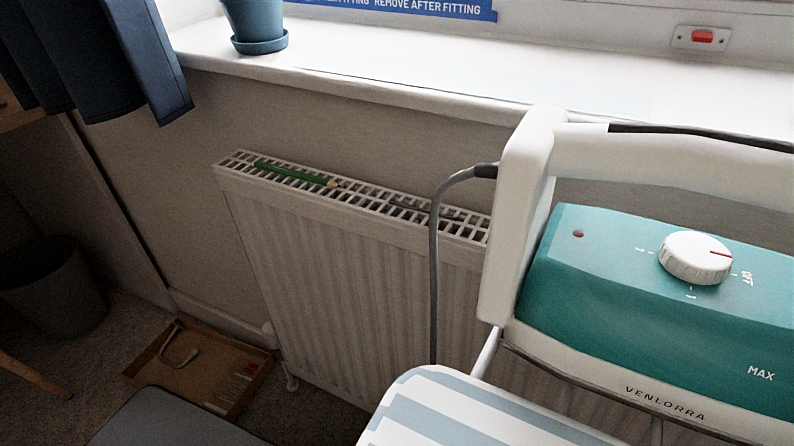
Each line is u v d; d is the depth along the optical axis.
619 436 0.618
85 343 1.335
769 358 0.202
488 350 0.287
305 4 0.780
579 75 0.530
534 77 0.526
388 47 0.639
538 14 0.614
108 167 1.083
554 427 0.223
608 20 0.579
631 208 0.506
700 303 0.216
